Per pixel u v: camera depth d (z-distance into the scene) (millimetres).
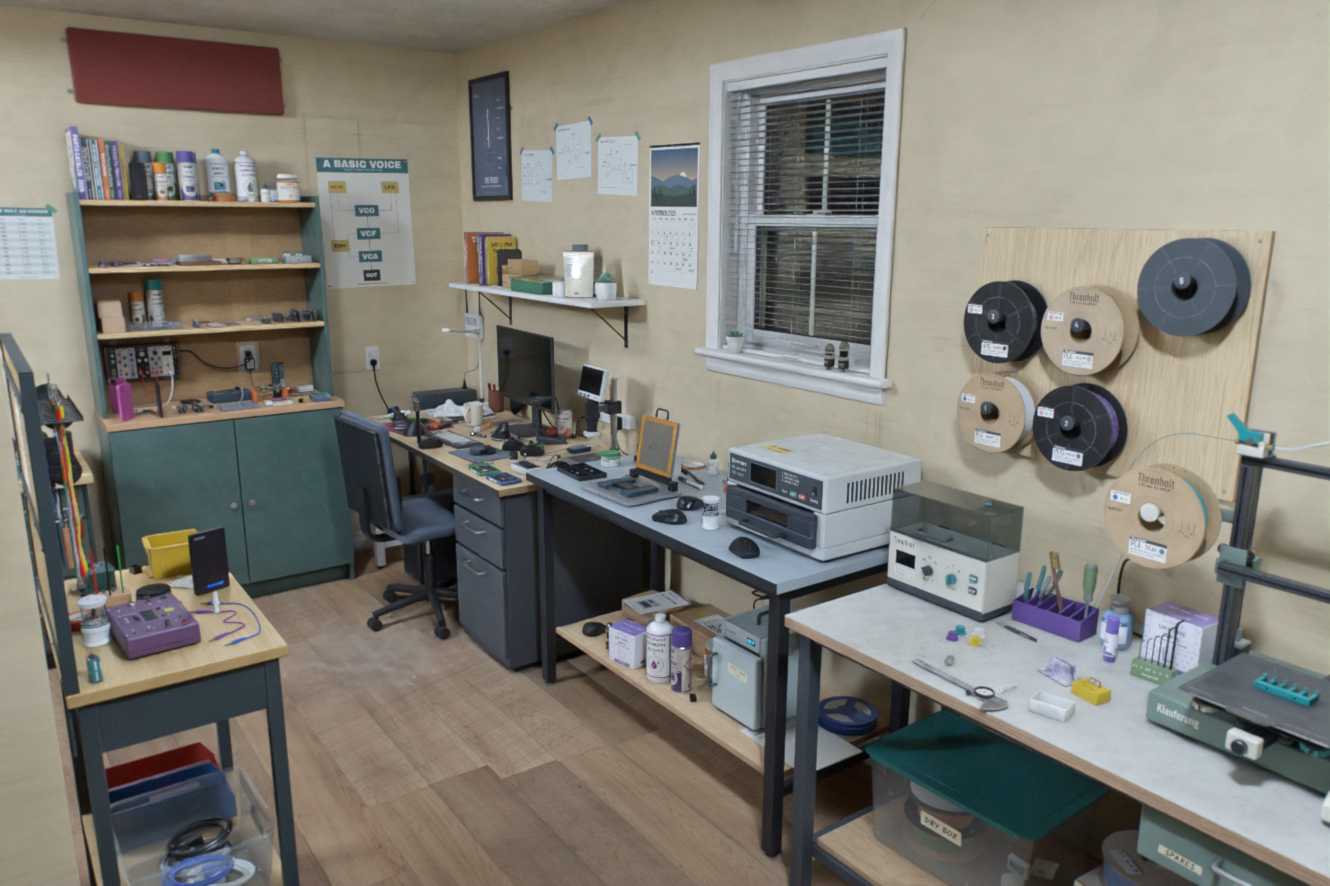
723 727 2847
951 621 2265
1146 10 2086
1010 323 2344
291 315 4403
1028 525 2489
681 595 3806
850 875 2326
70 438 3580
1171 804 1576
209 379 4393
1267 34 1906
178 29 4084
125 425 3882
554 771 3015
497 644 3646
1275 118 1914
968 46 2448
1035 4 2288
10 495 1573
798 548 2574
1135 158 2145
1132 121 2140
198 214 4241
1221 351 2037
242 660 1851
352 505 4025
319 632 4007
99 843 1775
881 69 2718
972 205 2499
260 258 4212
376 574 4653
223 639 1917
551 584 3485
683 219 3478
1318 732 1531
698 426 3572
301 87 4405
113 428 3859
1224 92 1982
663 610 3524
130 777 2351
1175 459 2145
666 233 3571
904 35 2592
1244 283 1967
